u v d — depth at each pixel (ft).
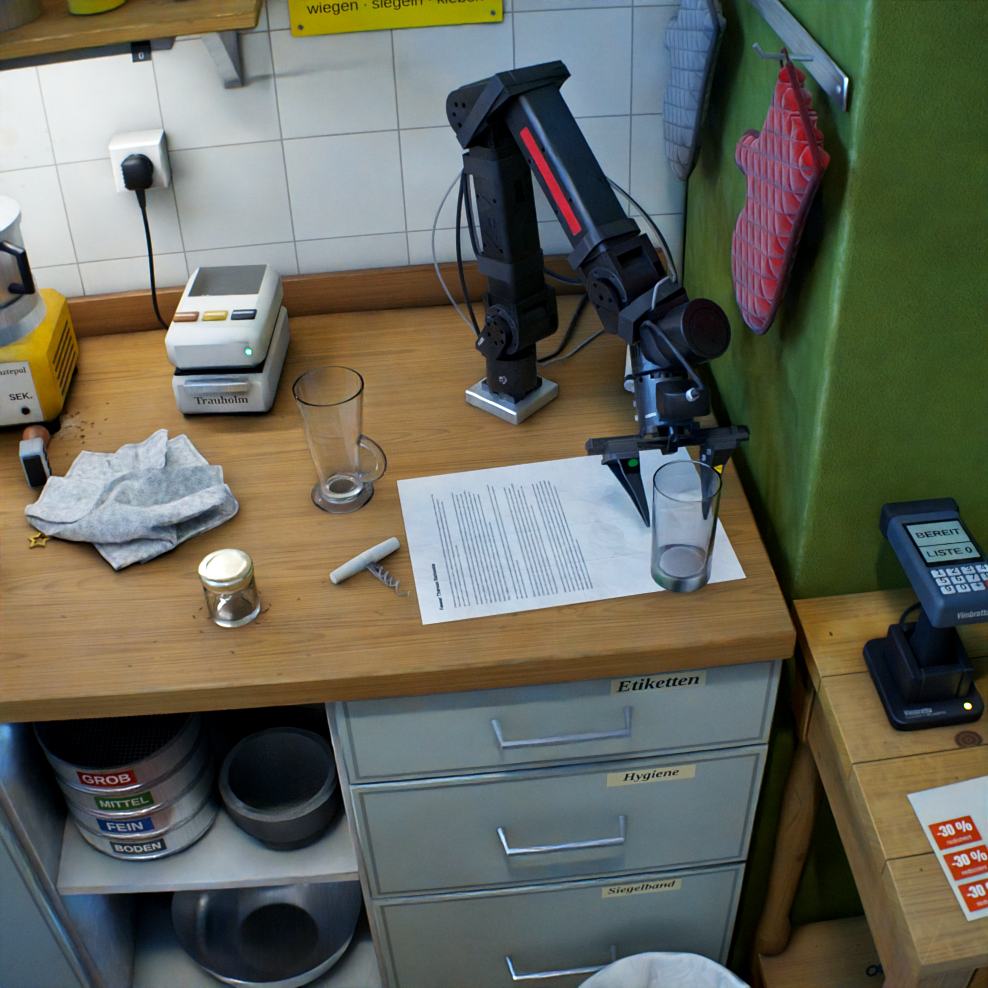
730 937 5.528
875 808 3.836
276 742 5.249
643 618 4.293
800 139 3.499
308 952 6.083
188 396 5.174
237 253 5.674
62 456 5.086
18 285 4.873
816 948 5.798
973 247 3.735
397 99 5.302
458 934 5.278
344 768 4.617
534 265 4.831
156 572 4.531
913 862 3.669
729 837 5.026
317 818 4.978
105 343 5.745
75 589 4.468
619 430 5.109
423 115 5.360
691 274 5.771
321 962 5.972
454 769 4.577
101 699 4.098
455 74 5.259
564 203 4.350
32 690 4.088
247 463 5.011
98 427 5.233
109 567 4.557
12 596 4.444
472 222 4.823
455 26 5.126
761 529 4.933
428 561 4.539
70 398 5.408
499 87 4.239
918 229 3.681
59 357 5.193
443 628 4.284
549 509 4.741
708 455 4.402
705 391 4.093
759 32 4.258
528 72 4.285
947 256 3.748
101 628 4.313
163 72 5.106
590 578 4.448
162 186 5.281
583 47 5.236
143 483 4.653
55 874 5.006
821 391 4.045
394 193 5.574
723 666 4.379
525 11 5.114
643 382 4.366
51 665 4.177
